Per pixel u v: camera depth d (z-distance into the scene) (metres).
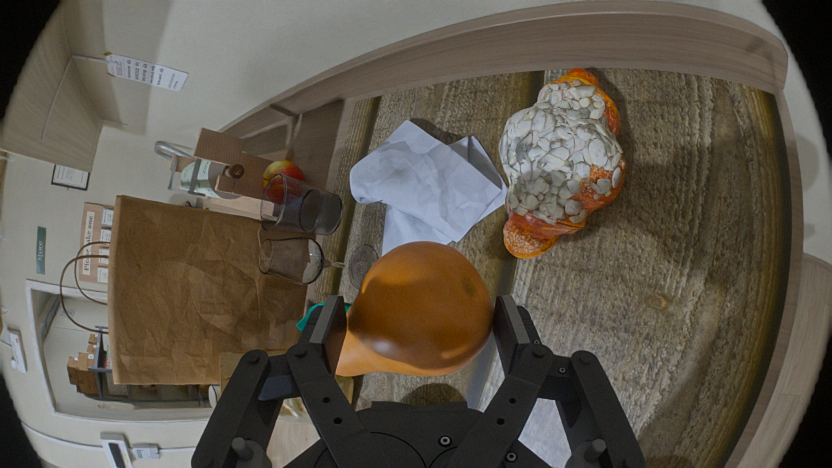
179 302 0.356
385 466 0.068
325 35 0.343
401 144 0.365
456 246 0.334
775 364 0.108
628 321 0.214
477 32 0.266
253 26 0.319
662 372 0.186
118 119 0.792
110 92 0.512
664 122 0.202
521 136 0.220
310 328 0.136
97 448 1.168
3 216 0.586
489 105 0.324
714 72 0.161
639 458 0.064
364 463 0.068
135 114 0.738
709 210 0.174
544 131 0.205
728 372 0.144
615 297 0.224
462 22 0.274
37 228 0.919
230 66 0.441
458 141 0.332
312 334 0.126
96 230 1.309
